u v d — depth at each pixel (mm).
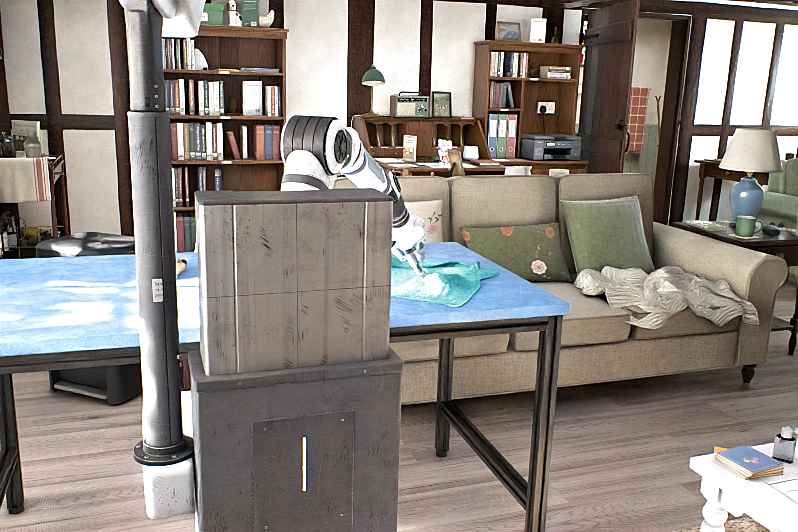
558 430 2948
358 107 5609
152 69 953
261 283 999
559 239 3490
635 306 3120
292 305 1021
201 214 954
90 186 5137
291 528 1080
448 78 5791
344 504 1099
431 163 5262
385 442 1100
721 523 1698
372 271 1047
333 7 5386
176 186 5066
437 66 5740
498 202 3455
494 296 1921
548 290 3271
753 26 6593
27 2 4763
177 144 5017
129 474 2526
